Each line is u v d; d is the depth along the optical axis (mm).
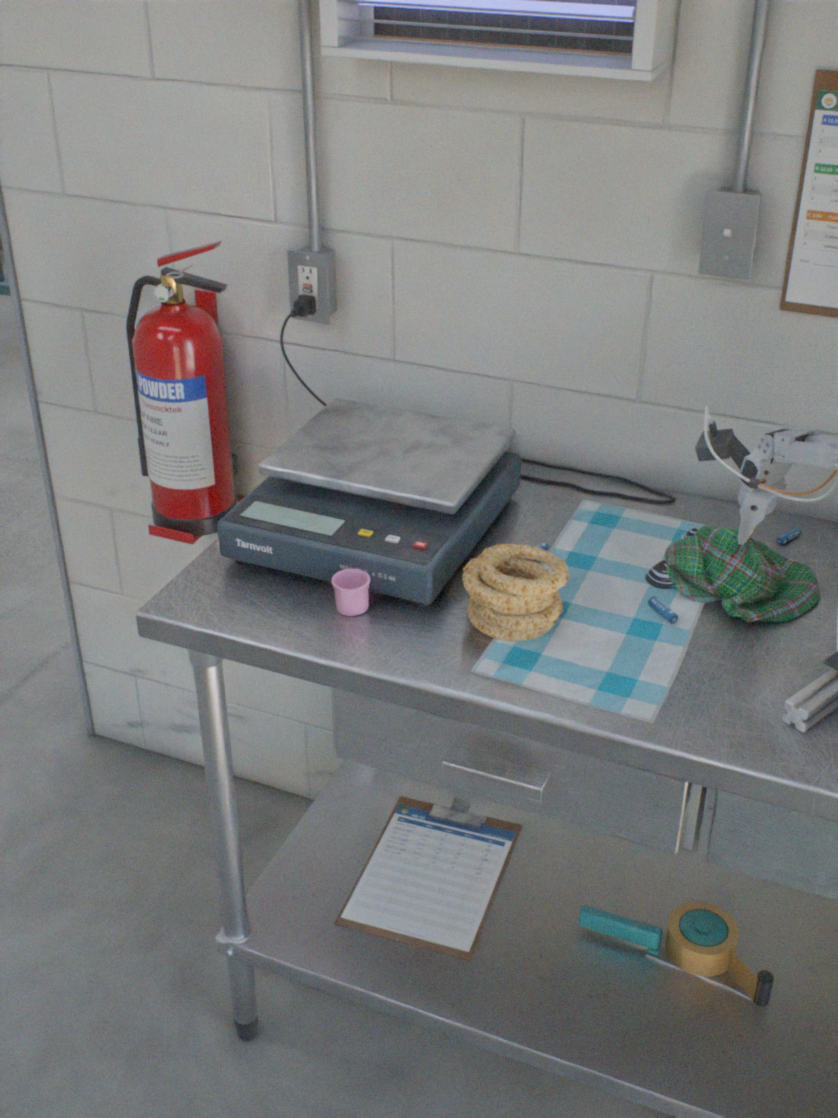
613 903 2078
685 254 1781
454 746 1581
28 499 3769
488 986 1935
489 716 1507
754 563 1676
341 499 1780
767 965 1968
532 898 2087
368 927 2032
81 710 2913
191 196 2057
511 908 2069
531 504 1910
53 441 2448
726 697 1507
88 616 2653
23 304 2310
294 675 1604
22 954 2307
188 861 2505
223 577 1738
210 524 2191
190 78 1955
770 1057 1826
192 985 2247
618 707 1490
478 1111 2033
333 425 1893
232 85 1932
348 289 2024
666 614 1635
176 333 2017
